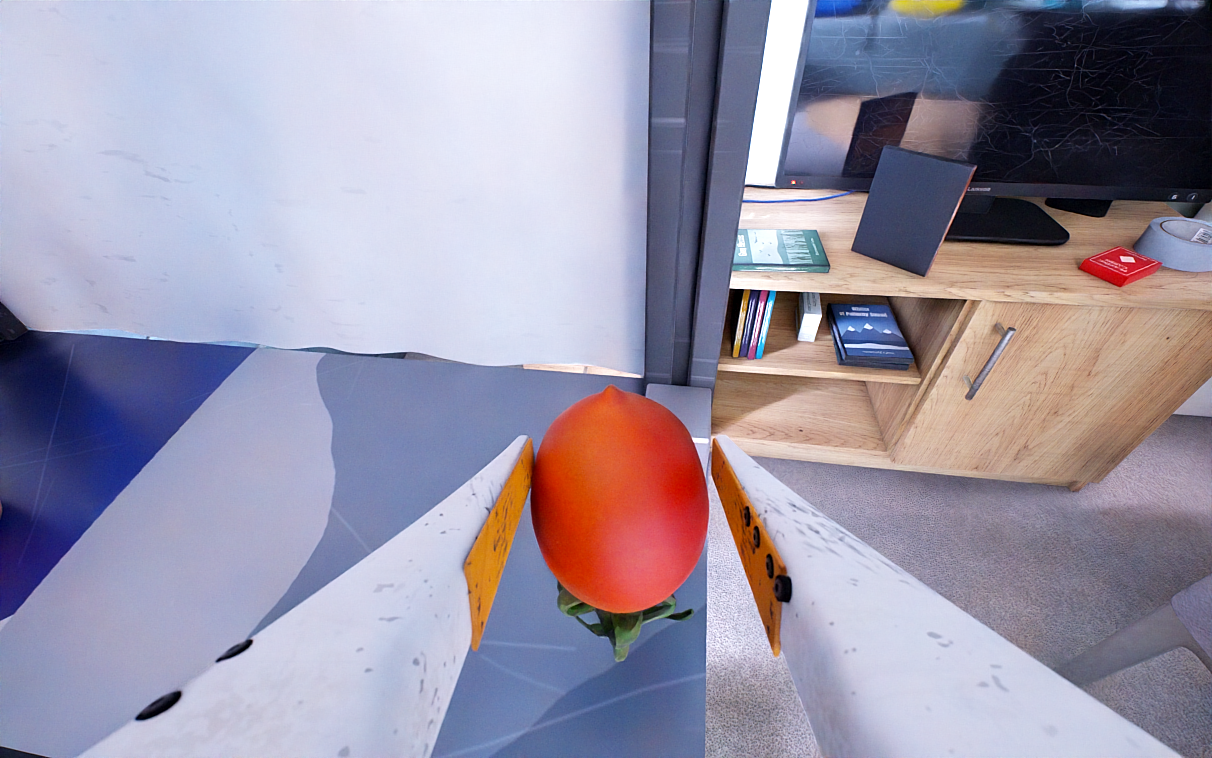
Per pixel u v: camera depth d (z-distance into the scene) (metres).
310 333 0.383
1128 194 0.906
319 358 0.381
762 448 1.274
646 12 0.210
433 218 0.291
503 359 0.360
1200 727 0.847
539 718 0.206
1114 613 0.982
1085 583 1.025
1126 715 0.864
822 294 1.277
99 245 0.350
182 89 0.270
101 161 0.308
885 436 1.203
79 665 0.230
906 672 0.065
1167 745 0.832
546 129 0.253
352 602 0.081
